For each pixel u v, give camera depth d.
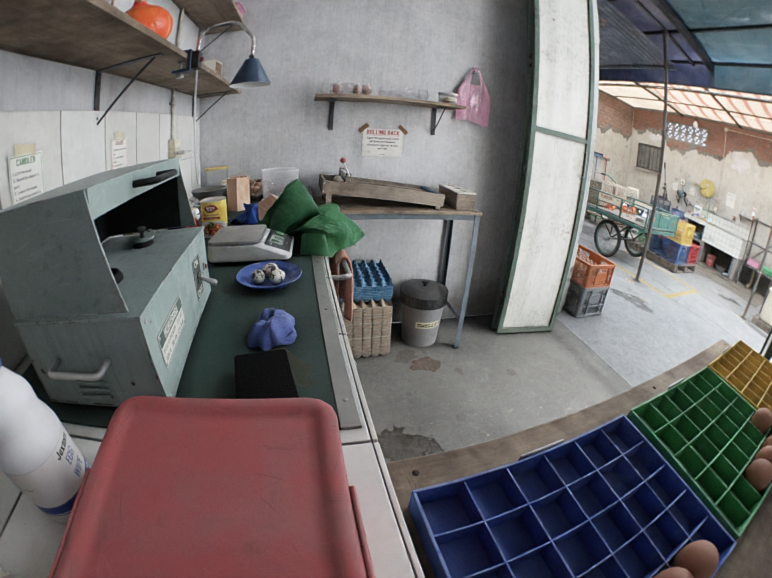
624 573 0.158
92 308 0.234
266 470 0.184
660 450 0.285
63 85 0.345
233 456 0.189
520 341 2.018
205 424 0.209
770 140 2.567
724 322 2.299
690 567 0.126
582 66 1.392
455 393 1.587
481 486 0.299
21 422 0.123
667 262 3.684
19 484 0.112
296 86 1.436
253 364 0.366
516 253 1.842
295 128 1.533
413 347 1.927
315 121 1.542
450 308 2.008
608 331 2.145
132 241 0.406
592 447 0.338
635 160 6.236
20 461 0.113
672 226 3.197
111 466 0.151
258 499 0.163
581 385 1.618
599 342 2.012
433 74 1.555
